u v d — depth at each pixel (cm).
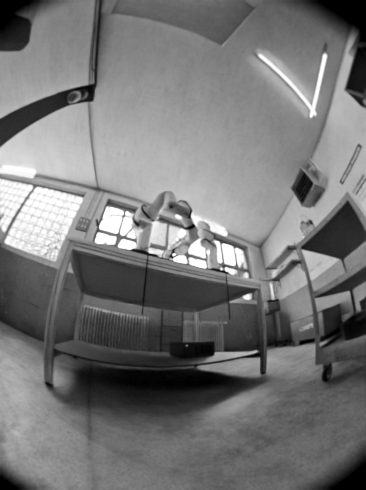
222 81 132.7
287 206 337.6
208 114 189.5
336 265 177.1
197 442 21.8
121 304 241.0
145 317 248.3
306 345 158.8
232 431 25.5
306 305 252.0
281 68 77.5
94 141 224.1
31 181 249.5
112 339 193.2
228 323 312.4
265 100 144.2
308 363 75.8
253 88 131.1
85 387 59.6
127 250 100.2
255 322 347.3
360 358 26.3
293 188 263.0
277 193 313.3
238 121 192.2
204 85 143.8
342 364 36.7
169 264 108.9
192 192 336.9
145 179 309.2
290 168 249.1
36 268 193.4
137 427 30.6
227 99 160.4
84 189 305.6
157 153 258.7
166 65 114.0
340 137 107.2
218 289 152.4
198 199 353.2
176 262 112.1
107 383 79.7
